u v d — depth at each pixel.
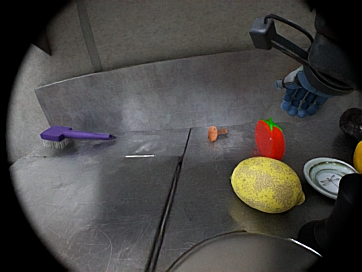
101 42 0.426
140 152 0.399
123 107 0.487
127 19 0.389
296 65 0.364
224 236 0.127
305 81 0.170
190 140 0.419
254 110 0.436
